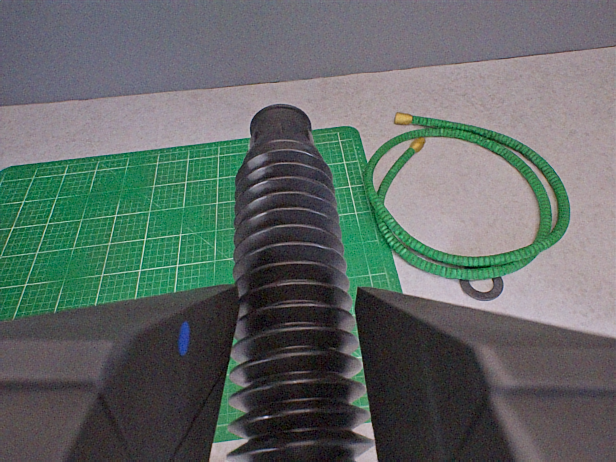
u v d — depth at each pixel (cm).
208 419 9.3
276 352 12.1
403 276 48.3
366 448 11.7
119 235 54.7
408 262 49.4
